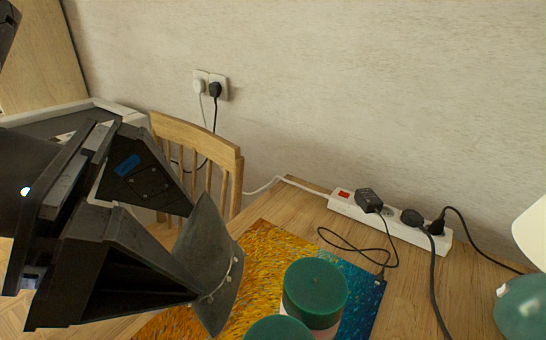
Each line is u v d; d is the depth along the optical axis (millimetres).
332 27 588
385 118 606
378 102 600
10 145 146
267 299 457
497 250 590
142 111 1153
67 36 1189
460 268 538
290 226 616
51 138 830
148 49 962
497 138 507
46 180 131
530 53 437
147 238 153
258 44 707
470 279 516
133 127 227
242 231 595
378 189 688
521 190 520
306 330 225
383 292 480
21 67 1095
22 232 127
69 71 1236
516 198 530
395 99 578
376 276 498
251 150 884
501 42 450
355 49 581
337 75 626
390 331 425
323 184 778
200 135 735
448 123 541
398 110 583
